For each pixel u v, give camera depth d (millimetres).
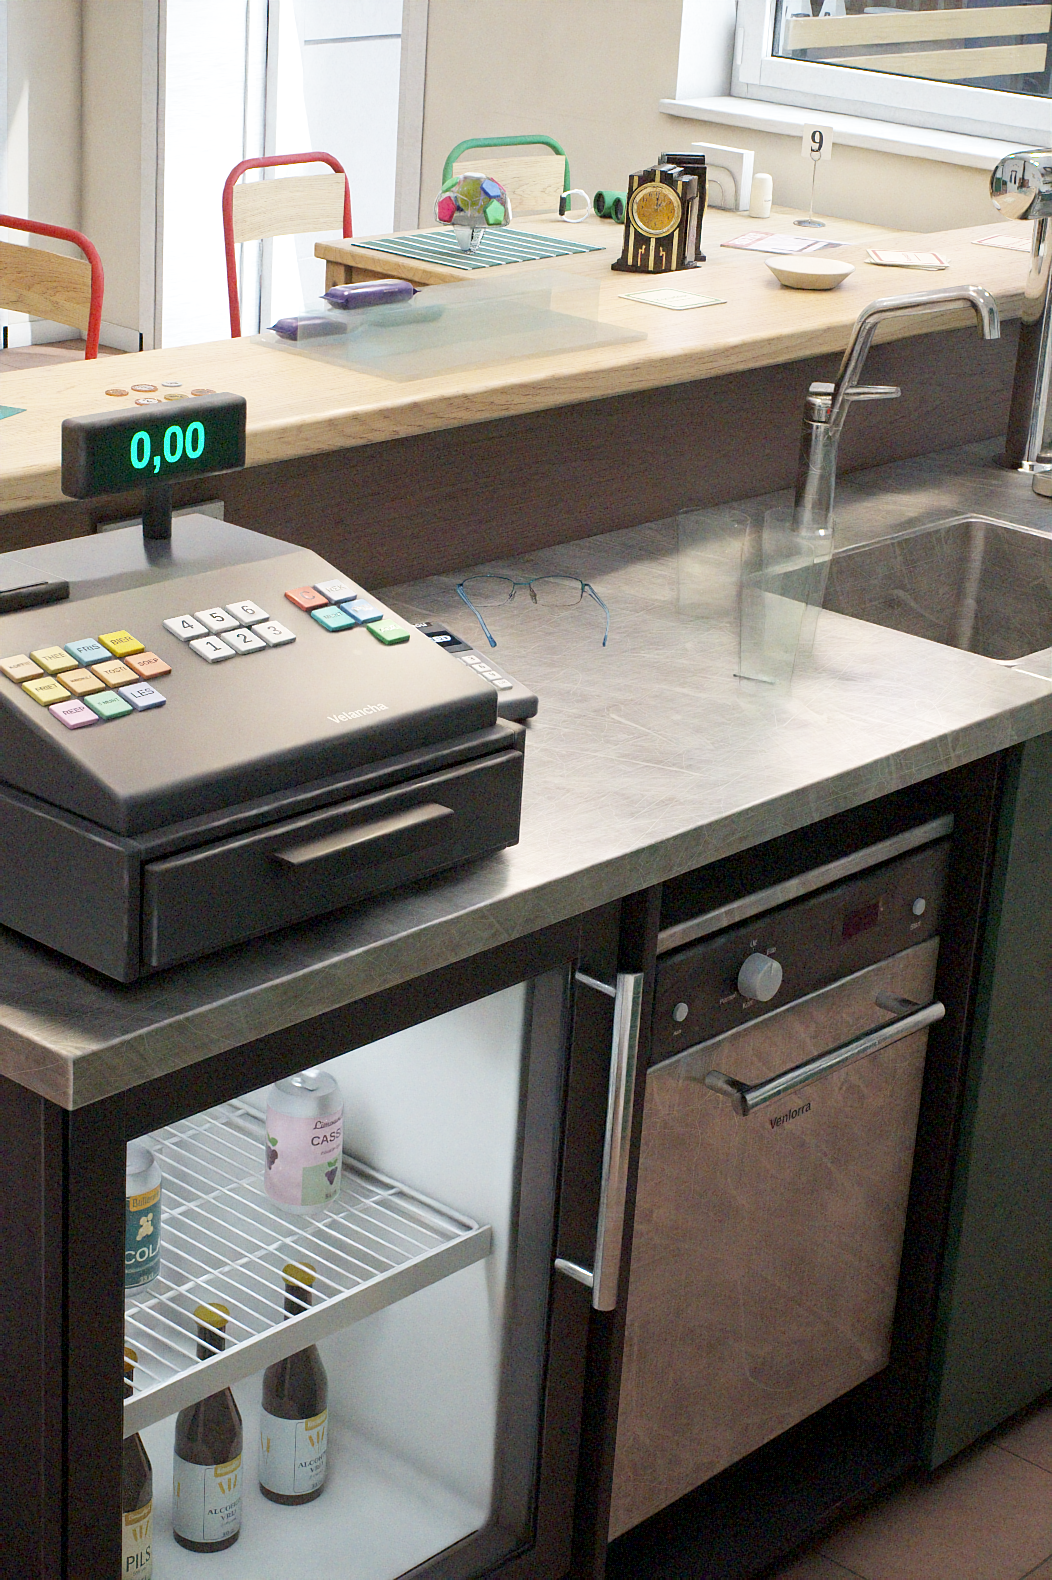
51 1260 1933
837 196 6248
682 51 6454
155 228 7773
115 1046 1863
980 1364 3000
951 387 3538
